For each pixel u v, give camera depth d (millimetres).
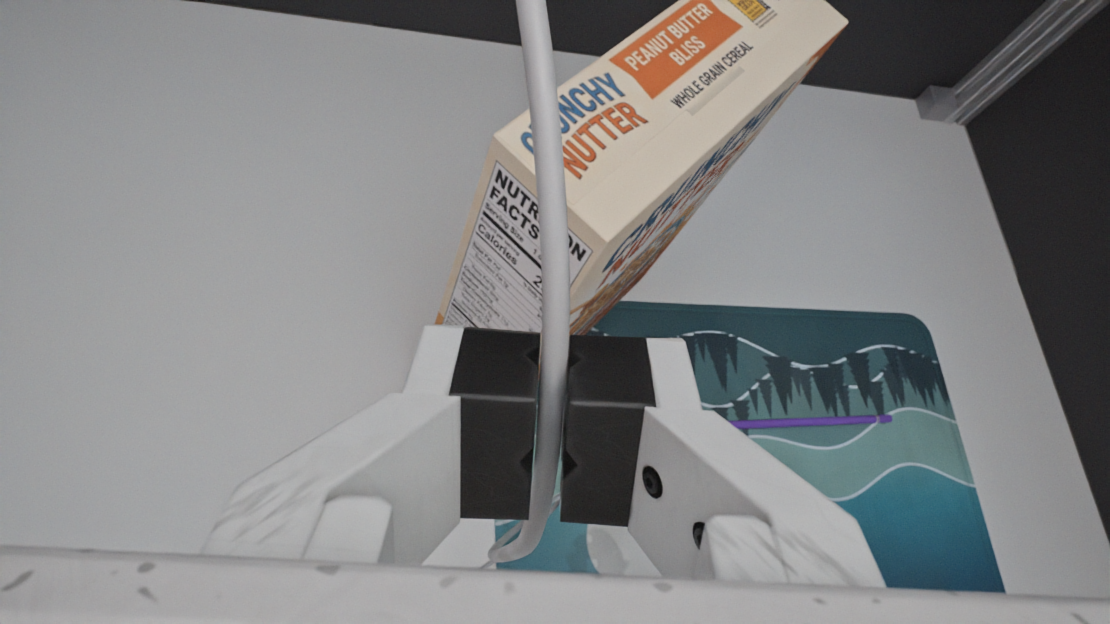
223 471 512
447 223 635
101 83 602
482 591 50
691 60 354
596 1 695
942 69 820
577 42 740
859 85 834
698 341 652
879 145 817
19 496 474
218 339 546
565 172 308
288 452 528
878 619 50
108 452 498
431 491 83
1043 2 741
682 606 50
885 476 648
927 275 758
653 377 89
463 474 88
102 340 525
